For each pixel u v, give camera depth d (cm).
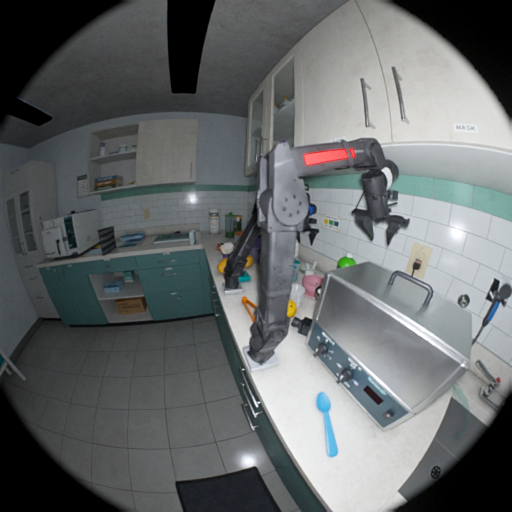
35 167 47.3
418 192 37.1
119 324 133.2
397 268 49.7
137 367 95.9
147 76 57.6
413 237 42.3
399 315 18.0
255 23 27.7
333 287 30.9
